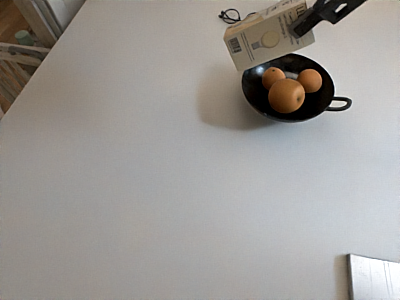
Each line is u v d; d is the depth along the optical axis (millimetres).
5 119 615
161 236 458
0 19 2360
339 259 423
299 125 559
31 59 871
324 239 440
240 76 642
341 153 520
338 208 465
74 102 630
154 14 793
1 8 2452
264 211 470
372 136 535
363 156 513
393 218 451
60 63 705
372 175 493
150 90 635
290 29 349
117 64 690
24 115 618
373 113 564
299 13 344
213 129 567
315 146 531
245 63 401
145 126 581
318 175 499
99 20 794
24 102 640
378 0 764
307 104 556
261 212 469
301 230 450
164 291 415
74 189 513
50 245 461
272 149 533
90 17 805
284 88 499
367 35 690
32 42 1152
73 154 555
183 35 735
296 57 590
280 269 421
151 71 669
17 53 938
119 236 462
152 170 525
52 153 559
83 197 504
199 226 463
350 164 506
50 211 493
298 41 365
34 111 623
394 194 472
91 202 498
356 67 635
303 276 414
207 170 518
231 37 381
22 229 479
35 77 683
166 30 750
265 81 559
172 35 737
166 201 490
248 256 433
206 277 421
